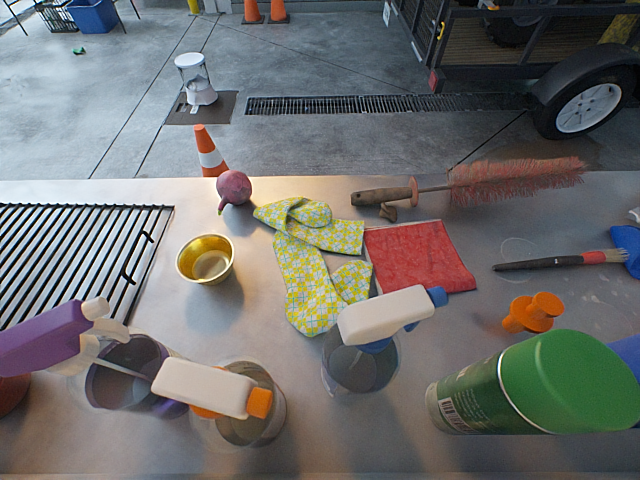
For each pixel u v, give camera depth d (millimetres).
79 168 2027
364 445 360
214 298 481
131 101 2555
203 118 2378
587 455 351
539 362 191
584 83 1743
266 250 537
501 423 242
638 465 344
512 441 360
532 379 194
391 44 3180
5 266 526
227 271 479
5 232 558
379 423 374
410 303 198
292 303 461
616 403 176
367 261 519
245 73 2837
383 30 3421
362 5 3793
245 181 565
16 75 2893
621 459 348
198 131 1490
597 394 179
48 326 193
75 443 367
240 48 3186
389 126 2267
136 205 601
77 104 2540
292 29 3489
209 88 2459
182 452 359
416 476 308
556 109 1879
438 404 342
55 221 573
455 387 302
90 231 559
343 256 526
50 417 384
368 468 347
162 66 2956
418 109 2419
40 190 643
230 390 168
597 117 1949
